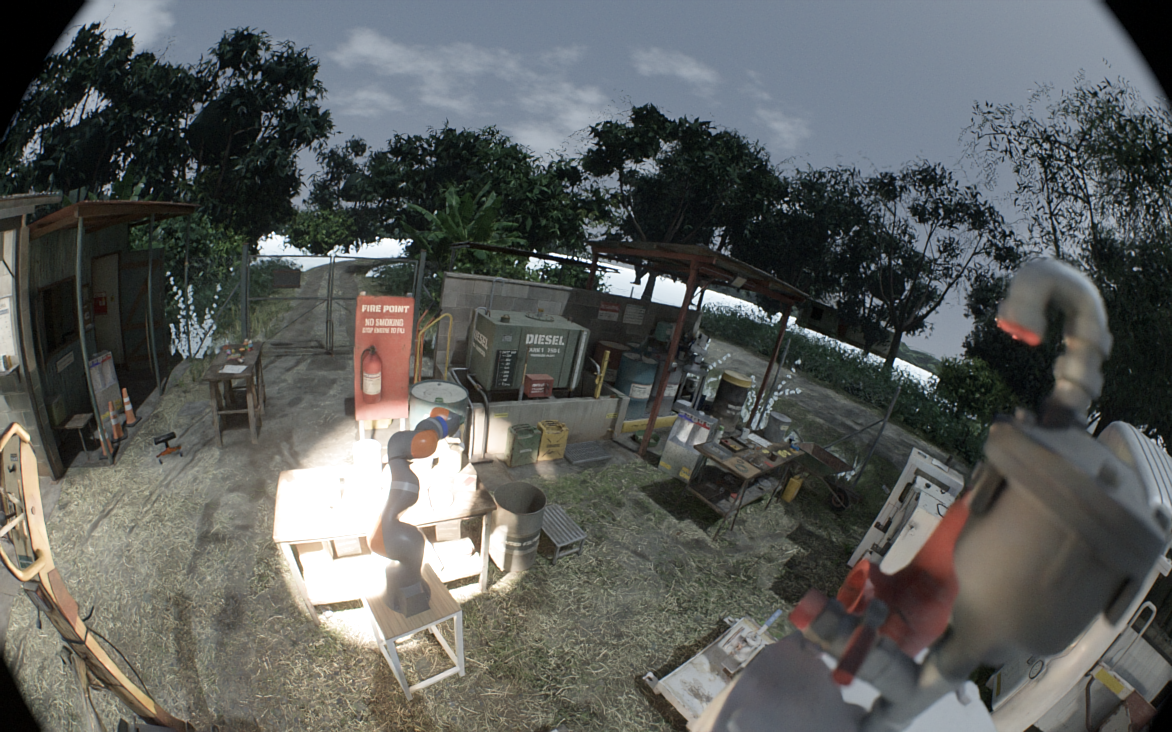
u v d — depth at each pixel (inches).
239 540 73.98
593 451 185.89
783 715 6.80
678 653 86.41
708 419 172.62
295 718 40.37
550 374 178.44
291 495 63.22
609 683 74.79
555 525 115.80
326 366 203.13
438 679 61.12
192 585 51.84
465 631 80.02
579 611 95.59
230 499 85.13
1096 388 2.42
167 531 59.10
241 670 42.44
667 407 233.31
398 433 57.63
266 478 101.88
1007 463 3.81
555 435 165.45
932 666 4.78
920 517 80.85
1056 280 3.03
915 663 5.48
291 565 56.24
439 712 57.11
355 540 78.34
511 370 163.81
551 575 106.53
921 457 110.73
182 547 58.85
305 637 59.90
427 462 85.78
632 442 206.86
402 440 56.56
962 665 4.06
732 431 257.99
